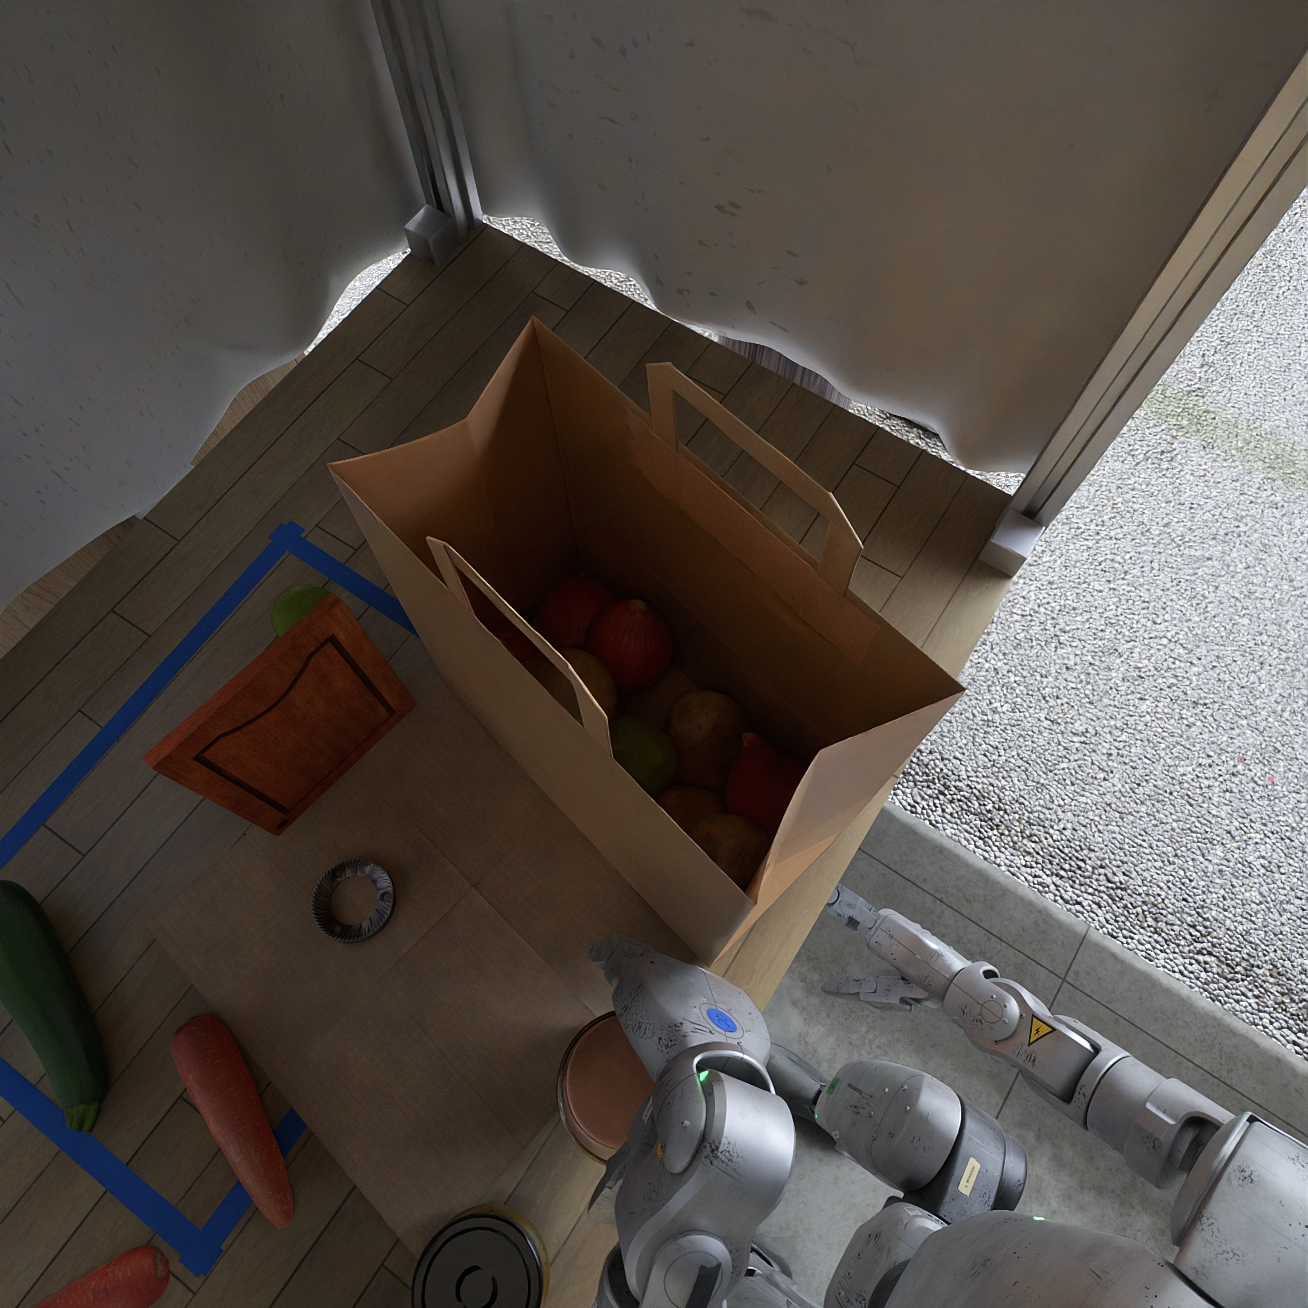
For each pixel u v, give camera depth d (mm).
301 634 598
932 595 839
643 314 963
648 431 523
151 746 788
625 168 858
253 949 720
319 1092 682
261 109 781
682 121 756
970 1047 1435
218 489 884
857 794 596
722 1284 408
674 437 501
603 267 983
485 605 705
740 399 922
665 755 676
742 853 620
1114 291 679
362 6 803
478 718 775
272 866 745
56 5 607
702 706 715
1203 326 1968
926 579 845
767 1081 457
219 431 1272
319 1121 675
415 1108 678
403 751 781
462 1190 658
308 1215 656
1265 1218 384
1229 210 527
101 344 753
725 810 704
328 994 708
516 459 603
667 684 802
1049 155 626
